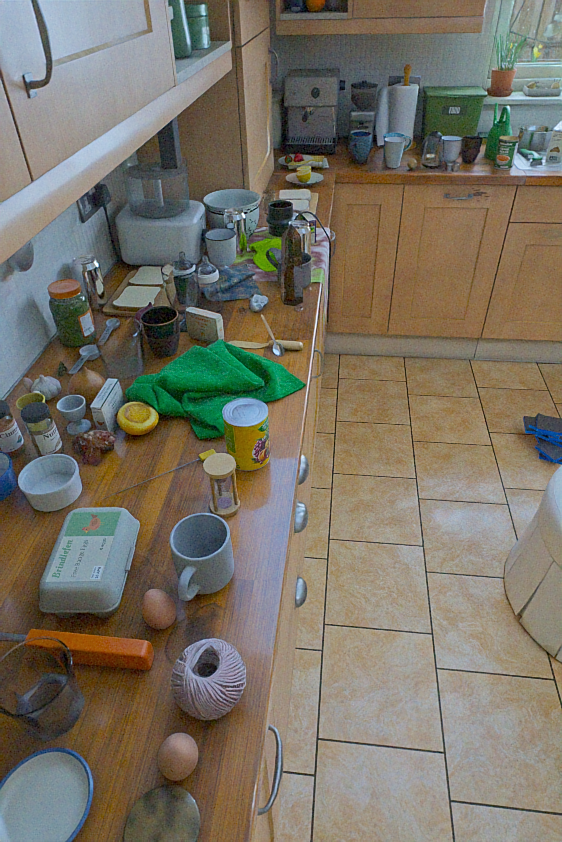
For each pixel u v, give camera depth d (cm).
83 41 71.3
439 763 141.5
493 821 131.9
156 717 64.4
